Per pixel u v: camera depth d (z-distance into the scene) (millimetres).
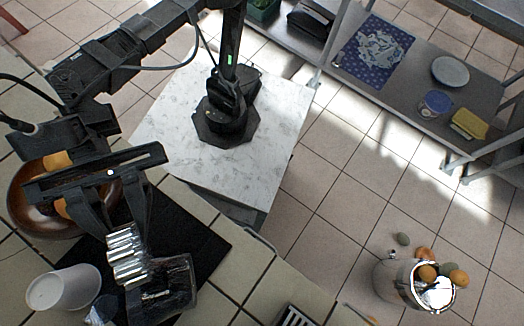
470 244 1509
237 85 667
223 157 777
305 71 1879
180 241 527
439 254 1470
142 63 1772
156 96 1685
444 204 1588
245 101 843
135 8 1954
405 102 1579
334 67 1631
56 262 496
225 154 781
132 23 357
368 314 1321
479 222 1565
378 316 1322
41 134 208
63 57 1731
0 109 602
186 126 804
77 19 1863
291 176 1564
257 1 1701
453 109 1594
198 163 762
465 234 1529
